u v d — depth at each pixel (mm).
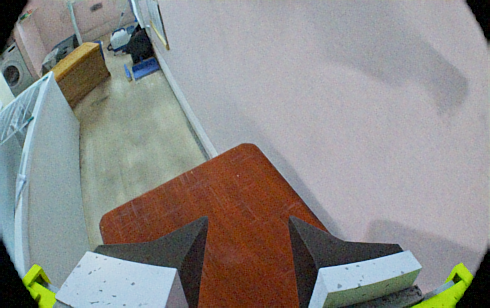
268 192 395
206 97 856
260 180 411
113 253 72
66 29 2531
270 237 346
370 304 56
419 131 160
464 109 109
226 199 391
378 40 161
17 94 2112
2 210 797
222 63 539
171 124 1551
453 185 137
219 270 316
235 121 647
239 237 348
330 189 341
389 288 57
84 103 1832
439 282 163
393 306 52
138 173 1315
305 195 434
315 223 354
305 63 270
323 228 352
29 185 677
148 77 1955
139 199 396
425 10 105
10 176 1019
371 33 163
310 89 286
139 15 1561
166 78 1911
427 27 111
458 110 115
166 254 77
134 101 1752
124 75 2038
